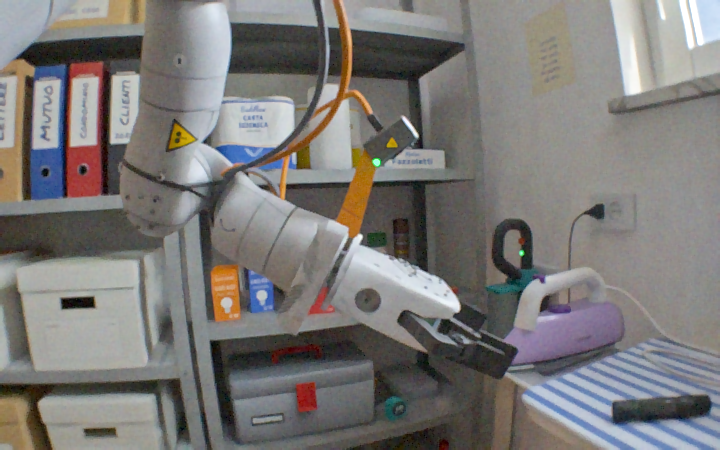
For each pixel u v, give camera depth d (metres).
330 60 1.248
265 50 1.073
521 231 0.878
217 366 1.232
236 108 0.936
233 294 0.928
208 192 0.352
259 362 1.059
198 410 0.844
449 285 1.216
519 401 0.891
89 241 1.115
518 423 0.892
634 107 0.621
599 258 0.757
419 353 1.459
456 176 1.041
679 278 0.571
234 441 0.943
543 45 0.864
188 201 0.321
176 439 1.028
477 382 1.081
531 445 0.946
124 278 0.801
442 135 1.386
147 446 0.810
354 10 1.369
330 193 1.358
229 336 0.870
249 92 1.265
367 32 1.033
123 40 0.857
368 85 1.392
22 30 0.079
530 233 0.876
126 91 0.799
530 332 0.579
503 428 1.074
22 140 0.744
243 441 0.931
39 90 0.732
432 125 1.451
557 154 0.865
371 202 1.404
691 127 0.534
